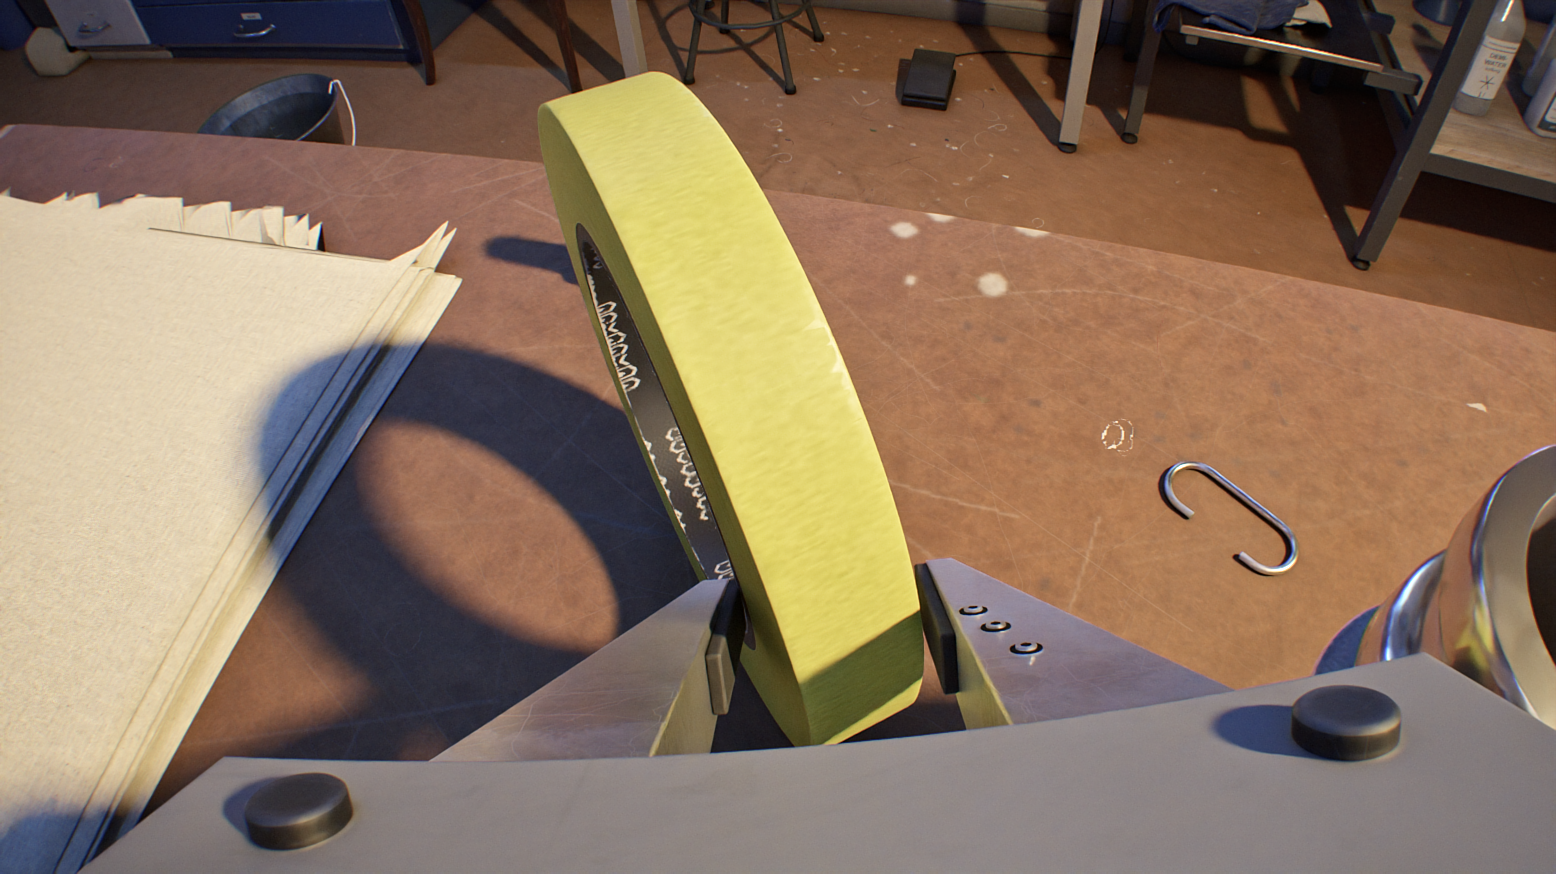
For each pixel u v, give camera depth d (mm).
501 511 227
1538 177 1314
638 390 199
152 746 181
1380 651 110
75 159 353
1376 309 267
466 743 79
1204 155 1797
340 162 332
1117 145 1817
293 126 1749
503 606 210
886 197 1712
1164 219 1664
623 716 85
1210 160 1786
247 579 212
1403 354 255
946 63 1913
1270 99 1944
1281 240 1626
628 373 197
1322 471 229
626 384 198
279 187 324
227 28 2110
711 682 110
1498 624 85
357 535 222
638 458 237
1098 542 218
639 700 89
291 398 240
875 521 112
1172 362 255
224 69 2222
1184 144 1822
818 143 1830
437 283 281
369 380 255
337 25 2032
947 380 252
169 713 187
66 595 197
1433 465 228
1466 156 1335
